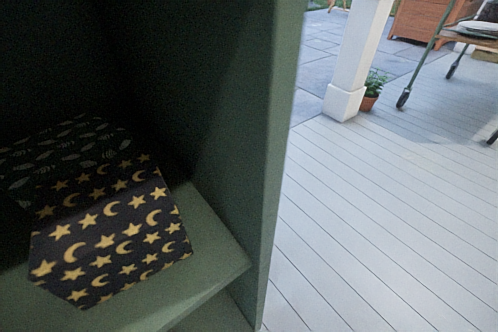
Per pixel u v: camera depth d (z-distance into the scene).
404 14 2.302
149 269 0.231
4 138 0.386
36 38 0.345
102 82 0.427
